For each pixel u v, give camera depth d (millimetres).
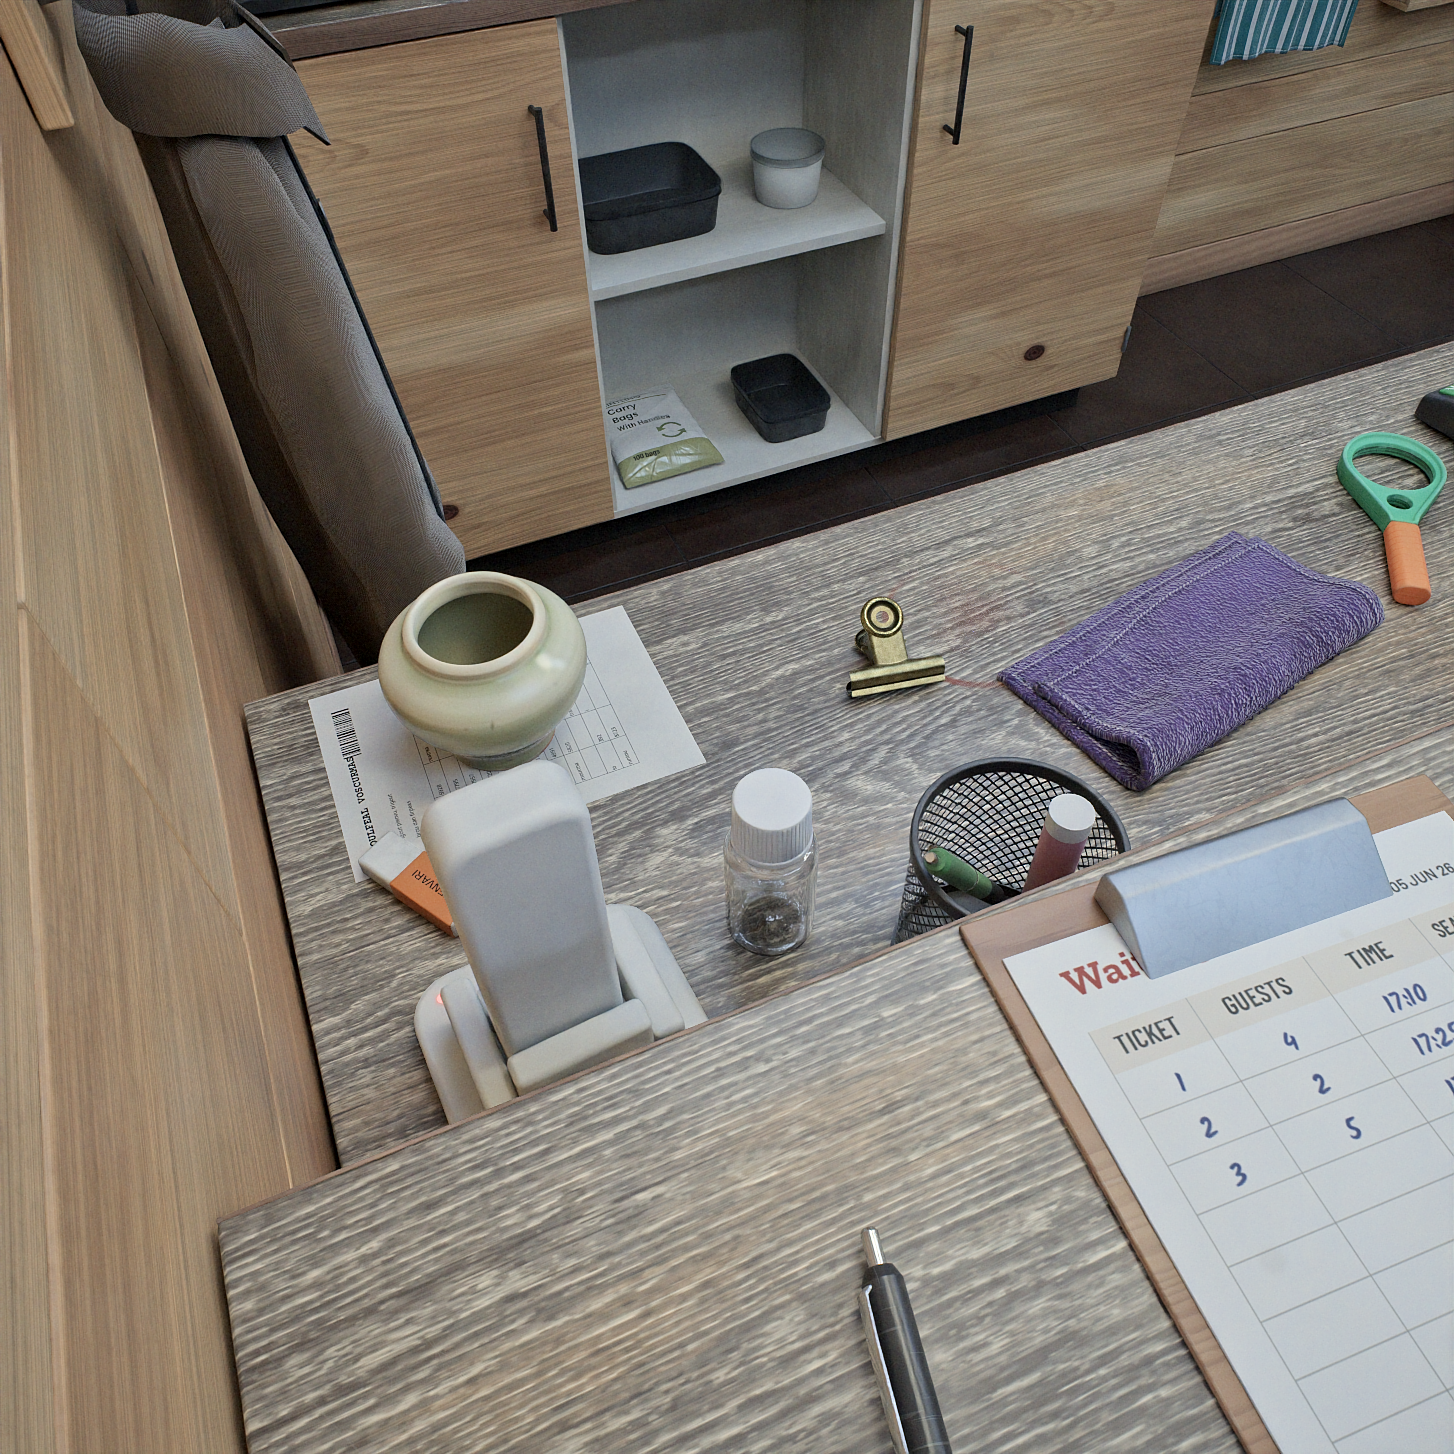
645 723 607
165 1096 288
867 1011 315
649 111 1826
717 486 1993
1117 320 2069
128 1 647
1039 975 316
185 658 520
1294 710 606
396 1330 266
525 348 1644
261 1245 278
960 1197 283
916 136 1658
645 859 553
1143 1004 310
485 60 1363
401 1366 261
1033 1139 292
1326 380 799
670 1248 276
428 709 530
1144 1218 276
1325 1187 278
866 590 670
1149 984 314
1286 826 332
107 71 630
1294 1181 279
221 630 664
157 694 437
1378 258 2635
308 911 537
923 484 2135
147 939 317
